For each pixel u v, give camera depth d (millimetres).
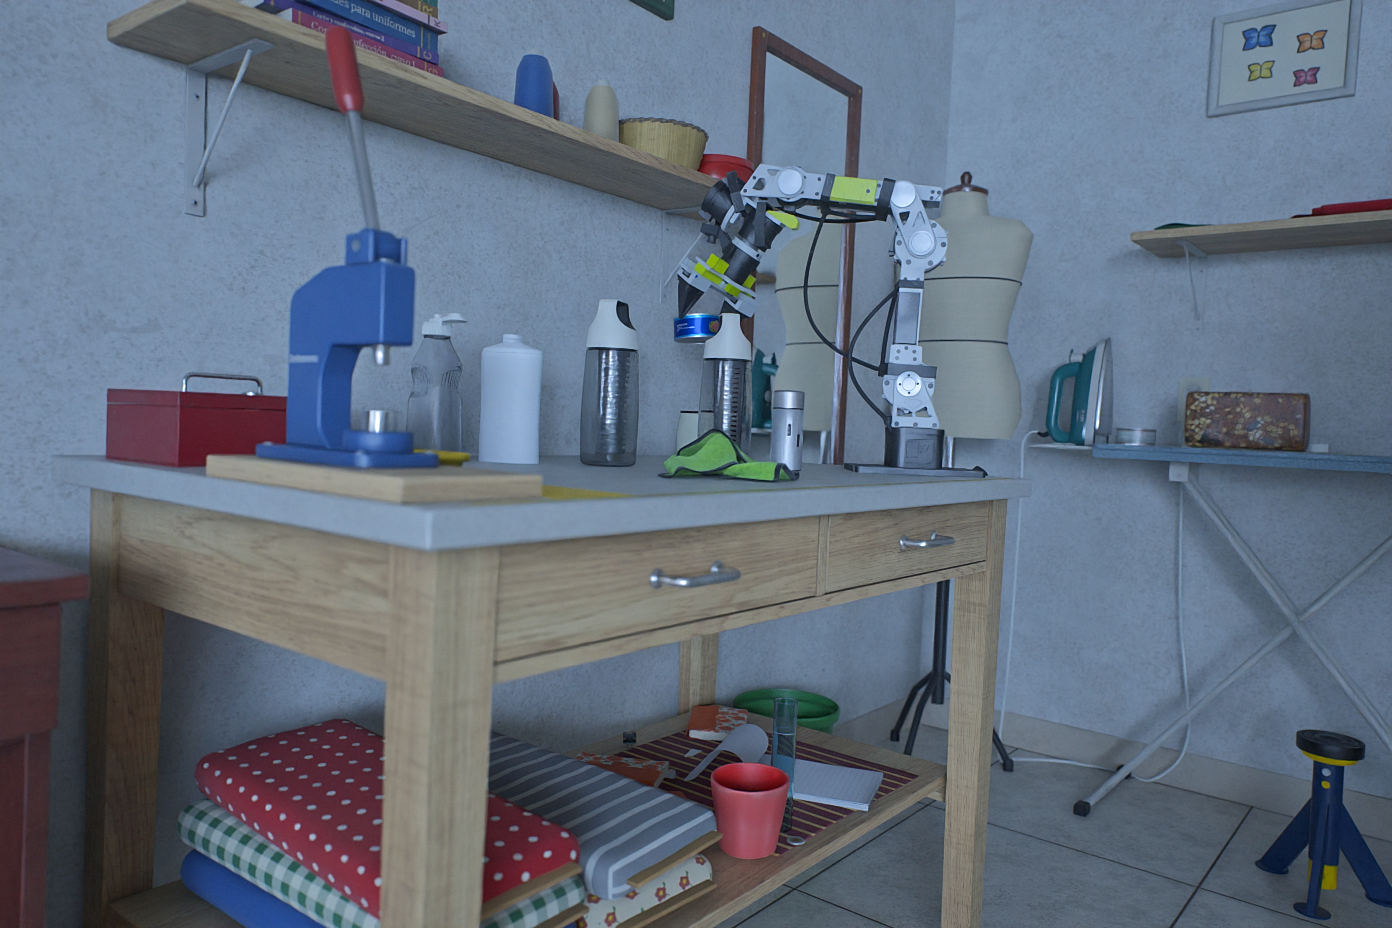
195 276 1247
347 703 1450
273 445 897
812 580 1178
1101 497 2632
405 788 768
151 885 1164
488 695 790
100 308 1165
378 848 953
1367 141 2272
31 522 1124
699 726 1781
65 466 1105
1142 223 2568
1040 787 2458
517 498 814
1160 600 2543
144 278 1201
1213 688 2279
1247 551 2257
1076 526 2672
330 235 1386
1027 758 2656
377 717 1491
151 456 1045
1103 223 2628
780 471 1214
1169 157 2528
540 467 1319
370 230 849
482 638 781
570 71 1721
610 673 1891
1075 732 2667
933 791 1617
